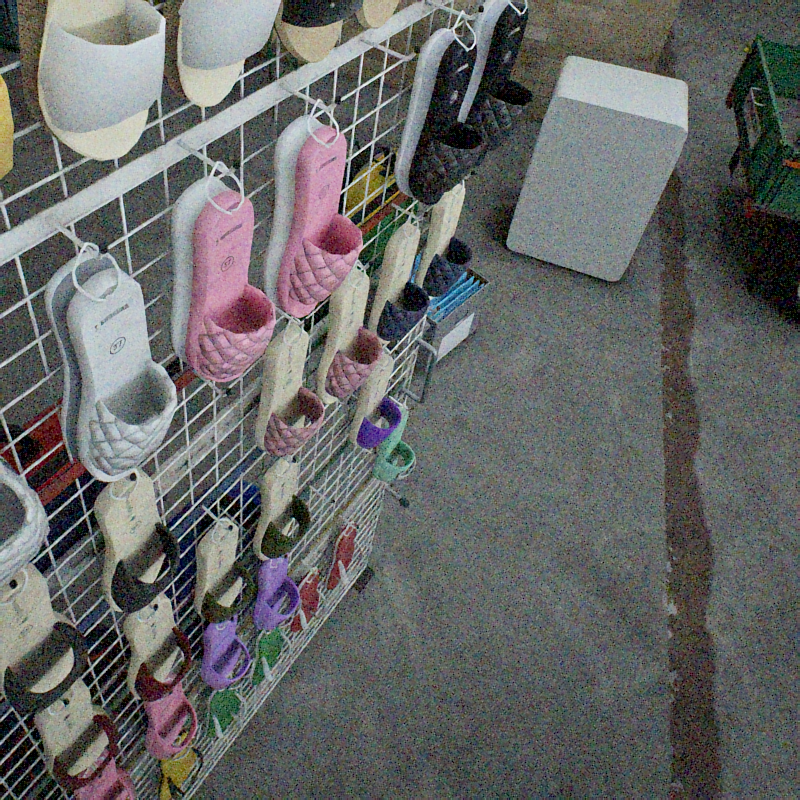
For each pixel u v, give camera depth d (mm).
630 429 2751
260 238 3470
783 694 2097
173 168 3855
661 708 2057
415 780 1908
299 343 935
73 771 994
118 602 827
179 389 823
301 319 1192
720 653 2173
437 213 1159
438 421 2742
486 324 3119
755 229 3677
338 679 2078
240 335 659
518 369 2944
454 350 3004
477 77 999
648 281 3360
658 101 2924
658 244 3559
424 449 2650
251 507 1349
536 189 3215
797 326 3187
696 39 5280
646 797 1902
